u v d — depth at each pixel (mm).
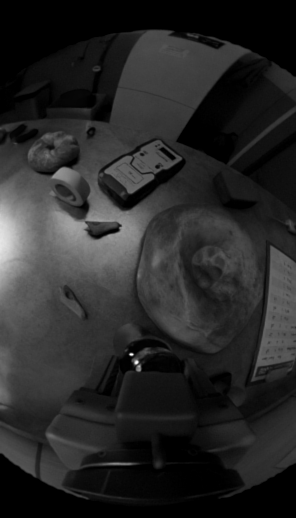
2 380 136
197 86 603
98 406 54
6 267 168
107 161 235
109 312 205
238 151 1398
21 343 161
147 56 374
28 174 190
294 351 319
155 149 239
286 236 366
